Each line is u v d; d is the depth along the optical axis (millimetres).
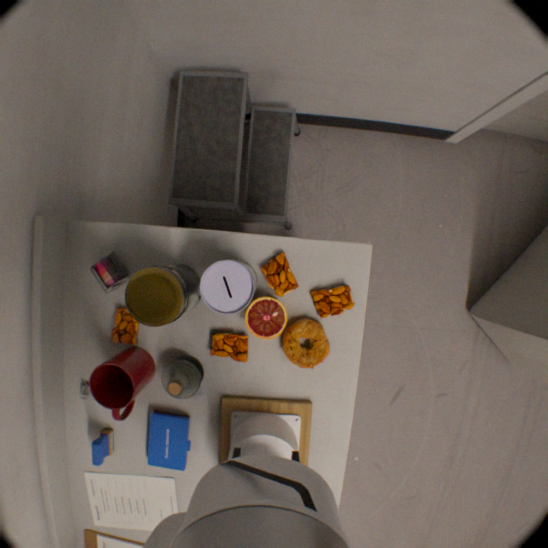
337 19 743
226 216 1472
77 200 660
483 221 1440
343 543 106
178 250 585
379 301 1481
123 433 614
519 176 1419
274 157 1203
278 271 572
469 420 1510
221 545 93
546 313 1040
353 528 1569
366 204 1451
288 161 1205
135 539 633
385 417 1519
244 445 518
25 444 532
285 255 572
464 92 995
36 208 537
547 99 1027
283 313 553
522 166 1415
